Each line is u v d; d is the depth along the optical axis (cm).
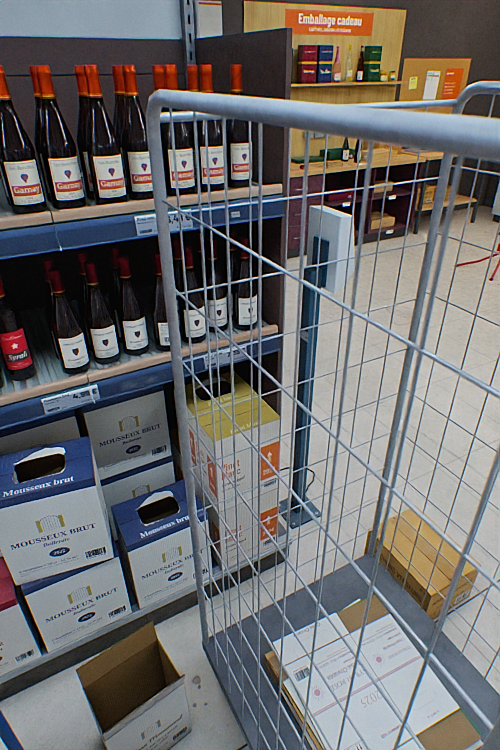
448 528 222.4
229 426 157.2
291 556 210.2
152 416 176.5
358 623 159.8
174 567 170.1
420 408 300.5
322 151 546.8
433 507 233.0
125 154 121.5
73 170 115.4
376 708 138.3
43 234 112.0
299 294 52.7
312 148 550.3
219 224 130.8
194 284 145.1
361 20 508.0
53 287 127.0
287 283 475.1
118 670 143.7
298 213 509.2
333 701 139.9
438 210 117.0
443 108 614.4
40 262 174.6
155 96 71.2
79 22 148.1
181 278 151.6
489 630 182.2
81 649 170.1
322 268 166.4
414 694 53.6
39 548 138.2
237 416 161.7
